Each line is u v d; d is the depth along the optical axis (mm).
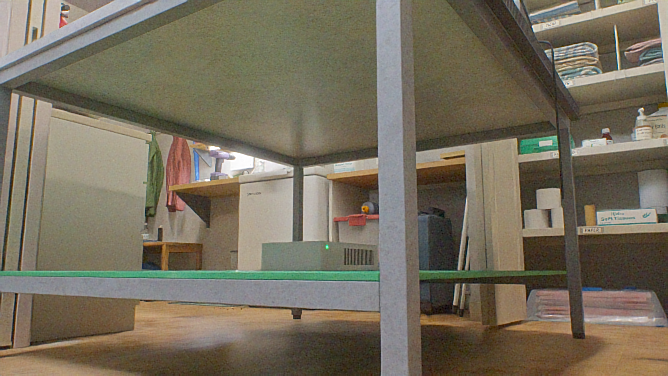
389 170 665
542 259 2782
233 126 1941
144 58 1315
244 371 1172
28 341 1549
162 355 1391
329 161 2411
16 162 1563
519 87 1526
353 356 1374
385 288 646
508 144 2310
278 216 3074
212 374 1139
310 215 2946
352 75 1431
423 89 1543
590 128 2739
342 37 1197
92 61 1334
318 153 2392
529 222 2482
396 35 687
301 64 1354
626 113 2655
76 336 1777
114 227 1938
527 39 1174
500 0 1004
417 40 1213
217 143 2065
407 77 688
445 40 1213
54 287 1093
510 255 2189
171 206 4370
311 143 2203
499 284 2046
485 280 1923
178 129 1905
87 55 1204
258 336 1786
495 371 1171
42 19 1692
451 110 1746
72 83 1492
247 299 776
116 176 1964
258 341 1661
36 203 1603
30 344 1597
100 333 1854
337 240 3015
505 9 1039
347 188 3166
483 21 1040
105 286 989
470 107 1714
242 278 788
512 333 1867
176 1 980
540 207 2464
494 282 1903
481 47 1251
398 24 687
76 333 1778
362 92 1569
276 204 3095
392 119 673
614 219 2277
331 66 1368
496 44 1146
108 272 989
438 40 1213
